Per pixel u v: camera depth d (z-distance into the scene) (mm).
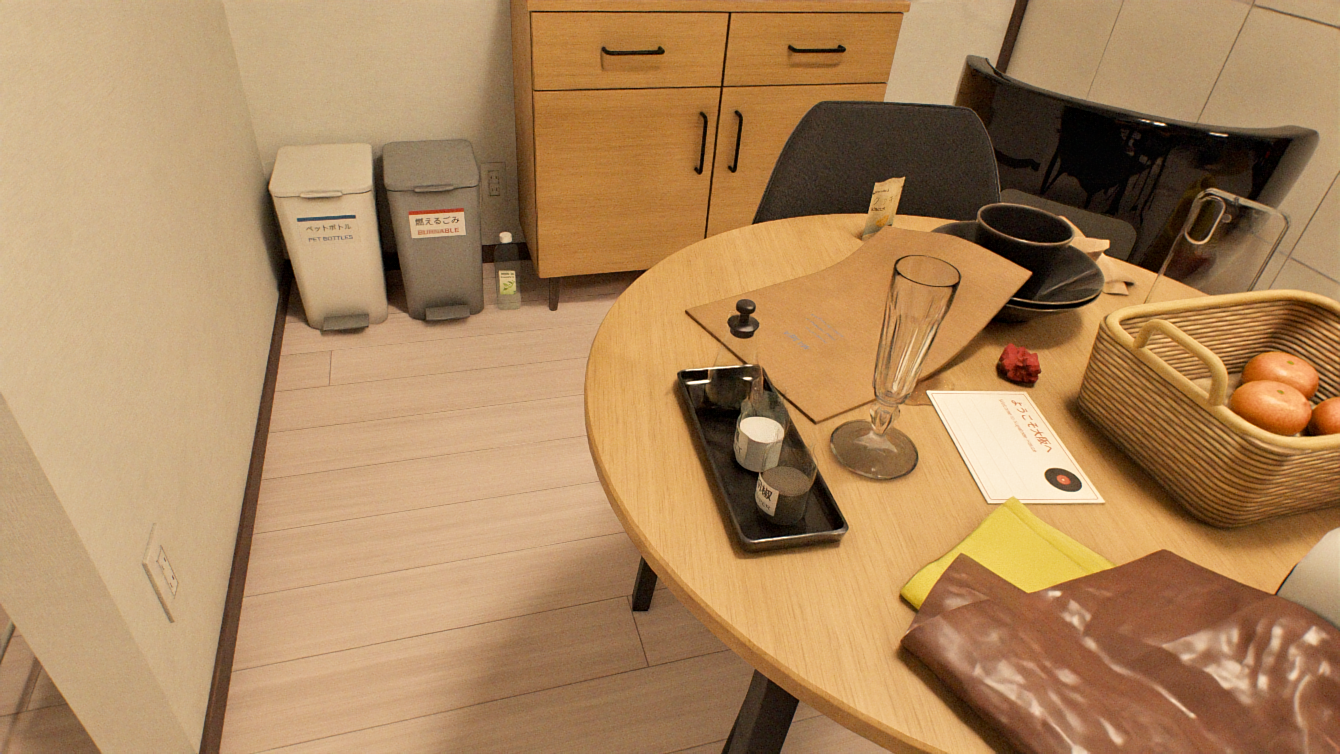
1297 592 488
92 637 915
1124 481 672
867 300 868
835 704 492
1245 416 713
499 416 1803
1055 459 687
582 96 1802
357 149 2008
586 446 1739
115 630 918
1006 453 689
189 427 1222
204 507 1248
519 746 1190
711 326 820
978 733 479
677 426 694
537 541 1513
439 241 1974
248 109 1950
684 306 857
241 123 1851
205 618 1190
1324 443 570
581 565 1473
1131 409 679
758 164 2030
